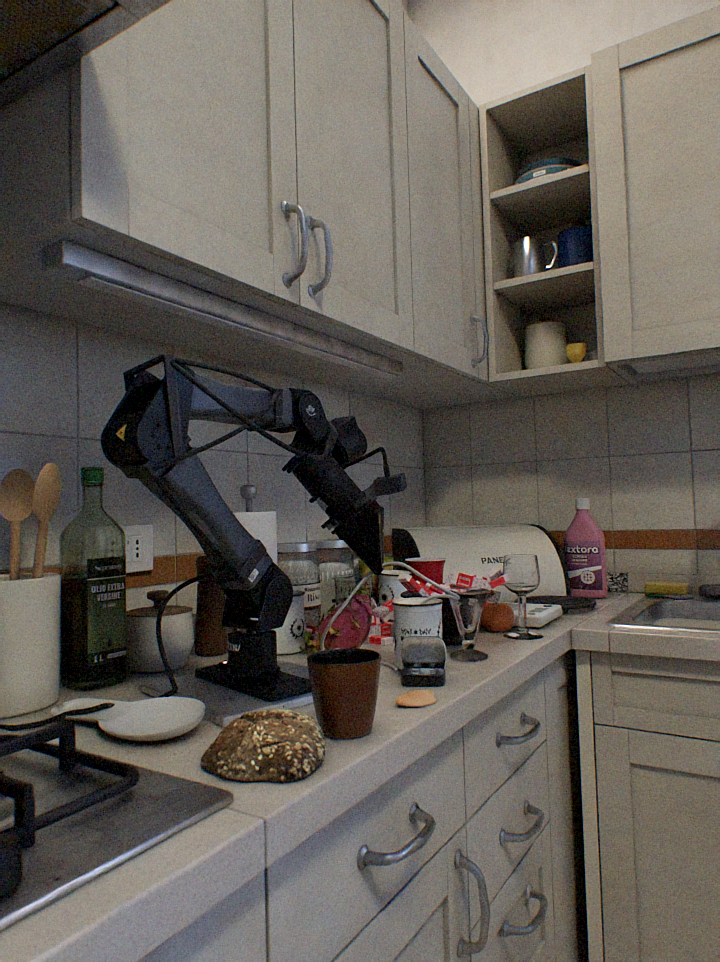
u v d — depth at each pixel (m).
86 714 0.767
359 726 0.679
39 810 0.520
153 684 0.884
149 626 0.984
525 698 1.092
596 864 1.244
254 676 0.845
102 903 0.403
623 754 1.222
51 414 1.020
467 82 2.055
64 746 0.599
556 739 1.225
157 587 1.177
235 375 0.823
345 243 1.153
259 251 0.943
